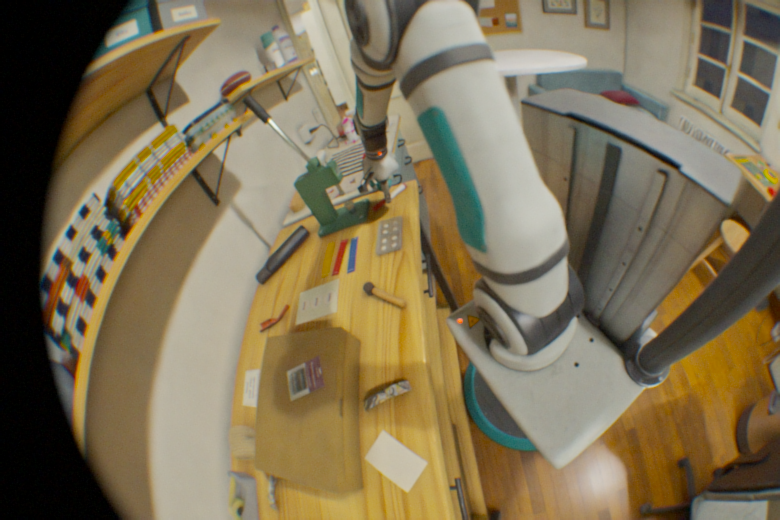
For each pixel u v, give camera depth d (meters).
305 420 0.316
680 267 0.196
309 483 0.246
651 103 1.887
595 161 0.230
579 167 0.255
